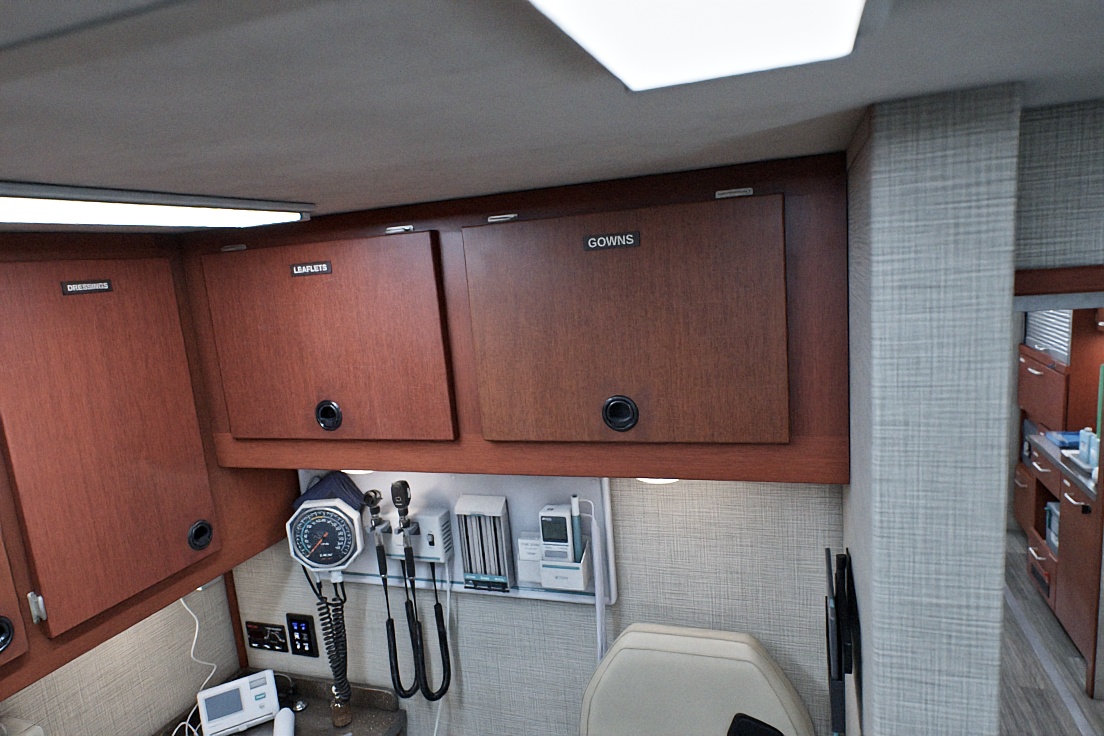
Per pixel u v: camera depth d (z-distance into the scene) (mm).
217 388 1519
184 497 1454
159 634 1772
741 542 1466
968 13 413
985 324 672
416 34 368
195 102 464
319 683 1923
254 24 335
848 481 1117
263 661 2006
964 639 735
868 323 744
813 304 1083
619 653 1440
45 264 1196
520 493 1596
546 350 1224
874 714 786
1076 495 3166
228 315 1444
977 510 707
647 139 773
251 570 1952
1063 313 3783
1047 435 3690
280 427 1456
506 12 347
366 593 1831
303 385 1415
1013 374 4508
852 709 1186
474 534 1624
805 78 544
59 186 741
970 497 706
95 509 1272
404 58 408
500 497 1605
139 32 325
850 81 568
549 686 1697
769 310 1087
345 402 1389
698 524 1490
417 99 507
